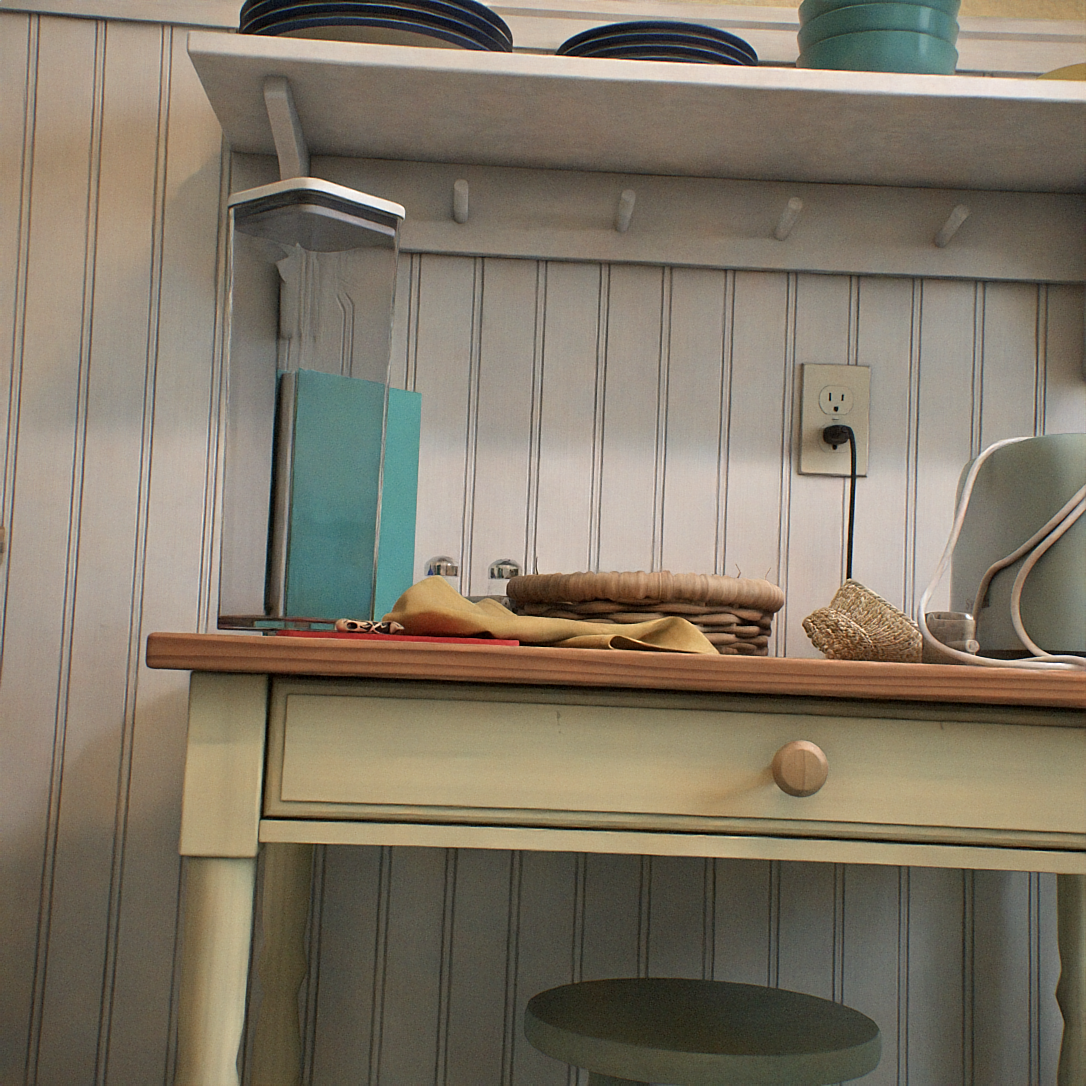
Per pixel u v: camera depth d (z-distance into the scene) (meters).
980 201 1.684
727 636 1.391
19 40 1.662
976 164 1.605
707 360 1.673
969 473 1.404
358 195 1.186
